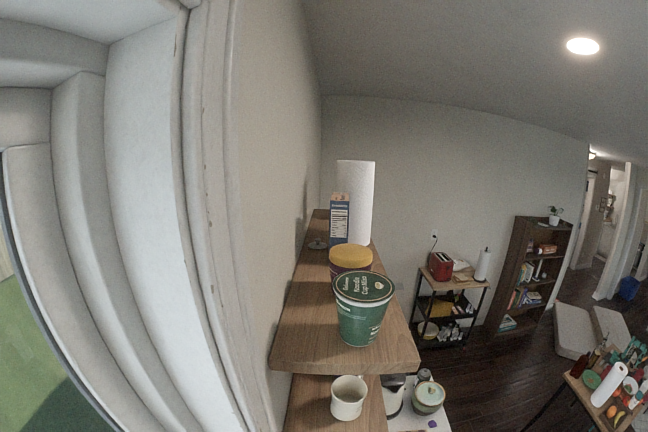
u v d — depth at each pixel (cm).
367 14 61.2
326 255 72.3
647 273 198.7
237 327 20.1
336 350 35.8
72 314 11.6
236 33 15.2
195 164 13.4
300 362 33.3
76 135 9.7
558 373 136.6
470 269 211.7
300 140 69.3
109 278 13.1
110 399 13.0
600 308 173.5
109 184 12.9
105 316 13.6
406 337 37.9
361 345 36.0
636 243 184.3
